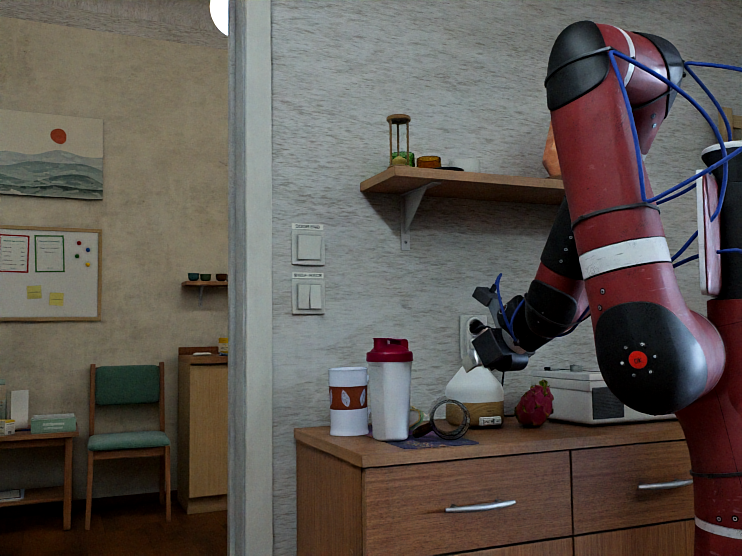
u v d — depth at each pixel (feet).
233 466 5.540
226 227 15.794
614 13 7.014
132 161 15.102
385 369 4.701
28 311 14.134
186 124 15.588
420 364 5.968
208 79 15.835
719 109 3.522
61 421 12.853
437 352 6.037
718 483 3.210
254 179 5.460
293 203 5.618
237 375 5.526
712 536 3.217
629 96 3.279
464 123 6.274
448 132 6.206
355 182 5.835
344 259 5.758
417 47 6.135
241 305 5.440
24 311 14.106
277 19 5.657
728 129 3.539
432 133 6.143
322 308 5.634
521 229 6.443
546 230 6.549
